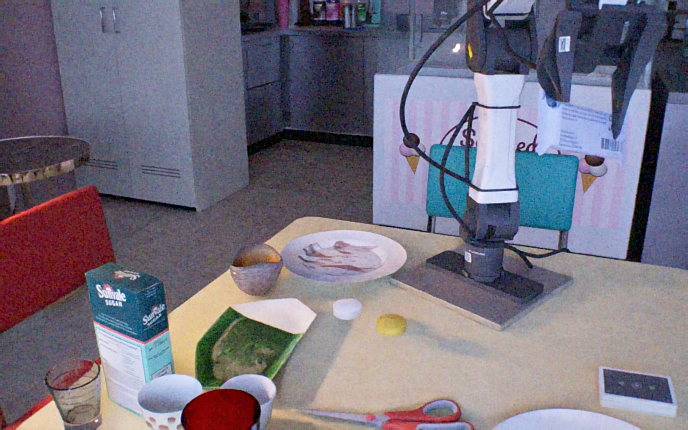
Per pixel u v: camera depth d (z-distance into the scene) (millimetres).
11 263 1086
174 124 3365
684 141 2414
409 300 988
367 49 4580
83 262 1245
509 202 947
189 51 3245
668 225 2539
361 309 903
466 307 940
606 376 757
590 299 981
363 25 4854
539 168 1496
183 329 907
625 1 556
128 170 3604
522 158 1505
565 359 824
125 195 3676
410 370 807
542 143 568
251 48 4395
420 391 764
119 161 3610
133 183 3620
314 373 802
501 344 862
